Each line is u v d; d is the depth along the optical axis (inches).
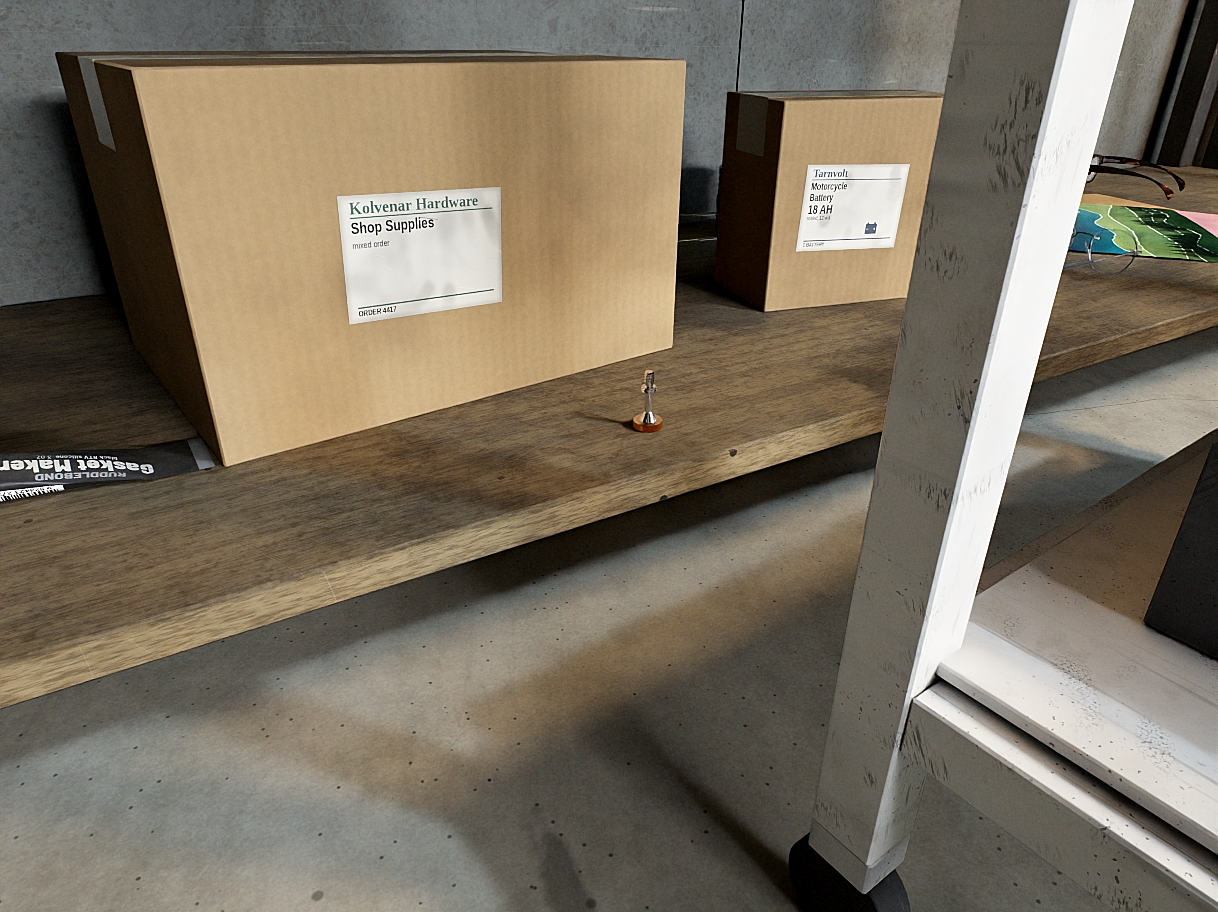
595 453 18.73
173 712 25.33
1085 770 13.37
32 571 14.46
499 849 21.25
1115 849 12.33
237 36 29.24
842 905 18.39
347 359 18.67
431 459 18.37
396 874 20.59
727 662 27.64
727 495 37.54
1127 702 14.11
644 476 17.92
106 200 20.73
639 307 23.53
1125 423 45.03
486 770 23.50
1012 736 13.99
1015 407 12.85
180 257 15.80
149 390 21.62
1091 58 10.35
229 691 26.15
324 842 21.37
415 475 17.71
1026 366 12.53
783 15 40.82
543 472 17.90
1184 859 11.94
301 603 14.68
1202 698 14.22
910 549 13.79
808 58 42.66
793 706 25.87
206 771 23.35
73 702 25.65
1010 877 20.72
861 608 15.06
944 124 11.34
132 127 15.56
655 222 22.72
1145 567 17.70
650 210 22.45
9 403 20.77
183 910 19.69
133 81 14.37
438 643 28.31
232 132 15.55
